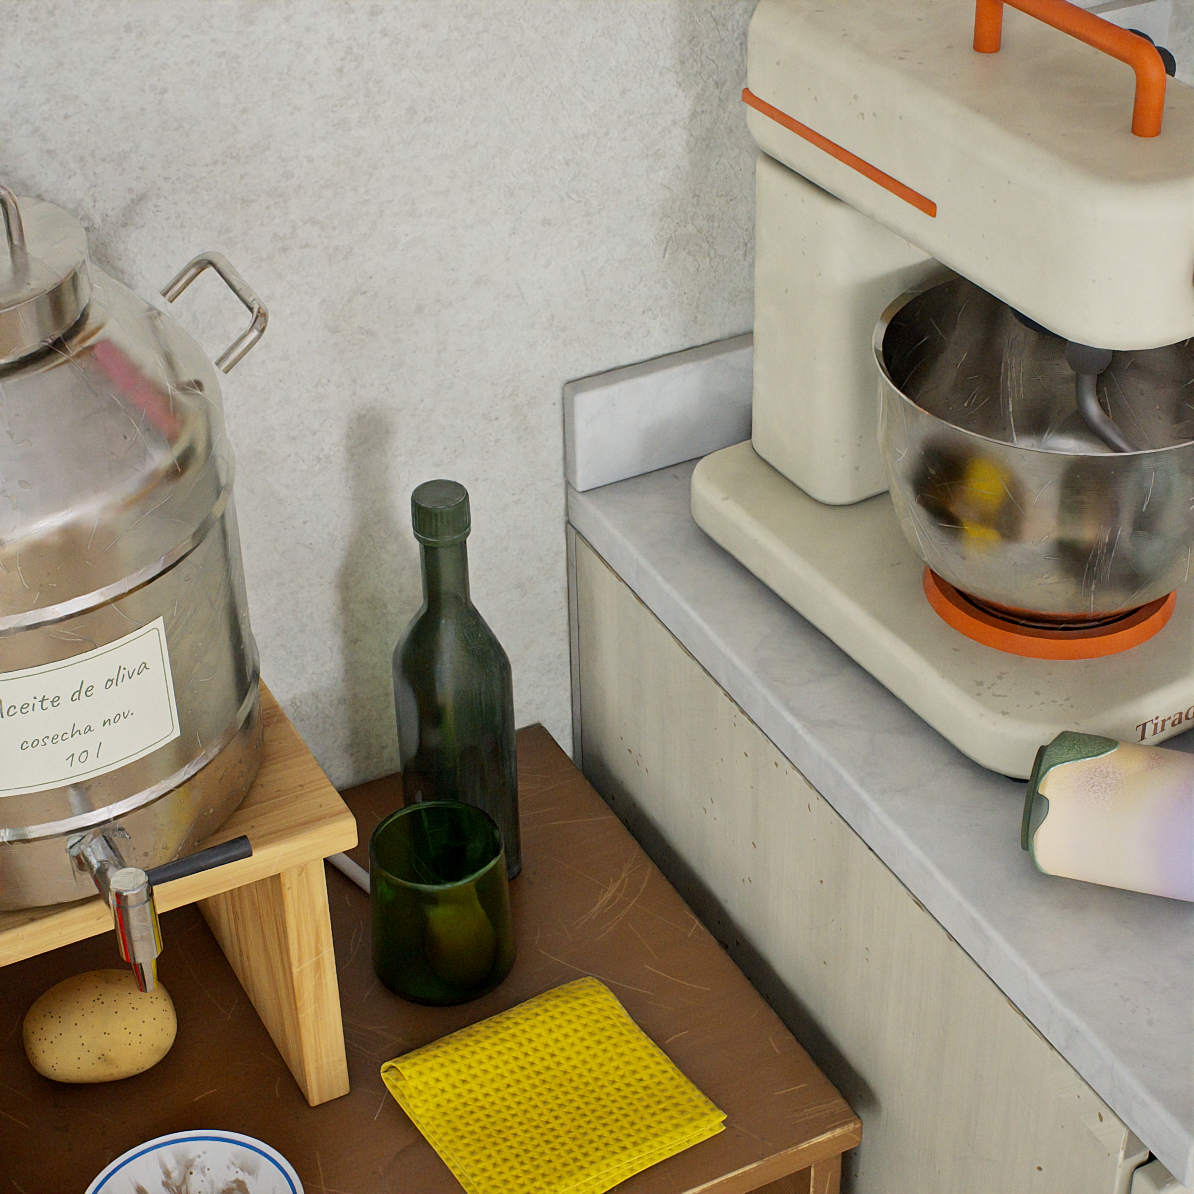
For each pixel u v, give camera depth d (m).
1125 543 1.212
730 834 1.438
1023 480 1.195
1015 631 1.290
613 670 1.534
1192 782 1.159
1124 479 1.187
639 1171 1.293
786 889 1.387
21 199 1.152
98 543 1.087
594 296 1.459
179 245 1.313
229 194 1.312
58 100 1.239
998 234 1.171
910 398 1.342
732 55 1.416
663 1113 1.319
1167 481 1.194
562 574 1.559
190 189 1.299
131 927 1.123
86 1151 1.315
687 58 1.402
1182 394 1.340
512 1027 1.361
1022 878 1.211
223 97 1.281
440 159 1.361
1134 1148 1.128
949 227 1.203
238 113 1.290
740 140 1.449
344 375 1.405
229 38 1.265
